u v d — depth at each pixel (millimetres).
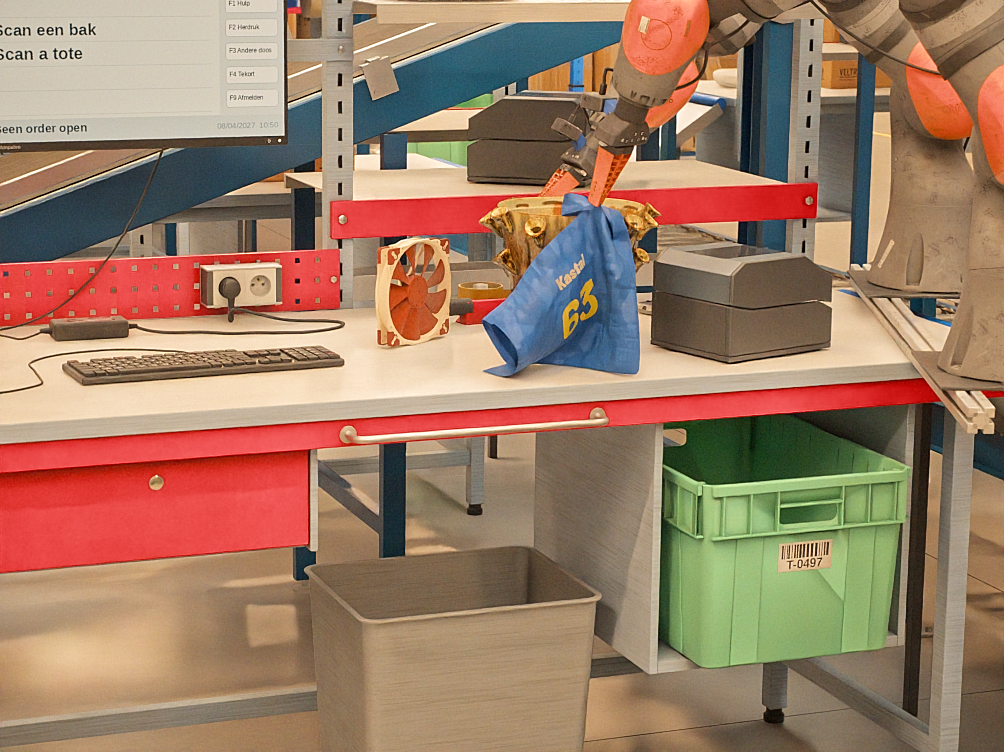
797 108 4755
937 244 4464
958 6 3579
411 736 4009
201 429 3627
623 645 4129
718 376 3929
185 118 4206
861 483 4008
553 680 4082
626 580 4099
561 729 4111
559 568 4242
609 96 3858
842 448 4257
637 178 4862
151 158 4813
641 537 4030
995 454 5258
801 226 4808
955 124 4405
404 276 4114
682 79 4275
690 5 3691
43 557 3611
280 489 3727
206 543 3700
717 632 3987
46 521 3602
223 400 3691
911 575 4930
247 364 3891
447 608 4344
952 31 3596
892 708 4500
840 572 4047
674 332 4104
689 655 4044
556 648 4069
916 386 4077
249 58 4227
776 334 4061
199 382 3821
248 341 4164
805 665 4783
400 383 3832
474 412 3790
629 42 3741
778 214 4768
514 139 4710
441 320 4208
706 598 3970
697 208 4701
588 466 4223
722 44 4298
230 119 4236
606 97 3843
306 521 3753
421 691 3995
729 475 4584
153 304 4344
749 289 4005
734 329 3999
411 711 3997
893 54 4386
